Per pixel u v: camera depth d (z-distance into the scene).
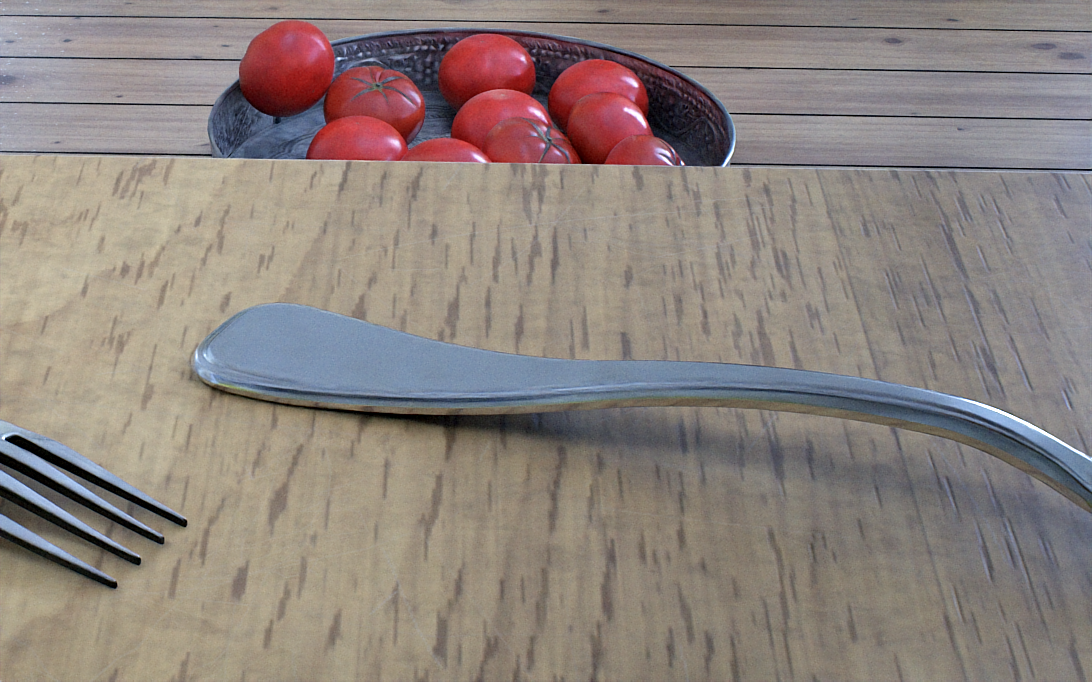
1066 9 2.917
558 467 0.324
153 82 2.778
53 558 0.303
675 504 0.315
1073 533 0.305
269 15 2.953
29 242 0.387
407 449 0.329
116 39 2.897
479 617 0.294
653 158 2.332
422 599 0.298
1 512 0.318
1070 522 0.307
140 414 0.339
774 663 0.283
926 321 0.356
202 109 2.707
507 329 0.358
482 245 0.382
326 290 0.370
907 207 0.390
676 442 0.328
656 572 0.301
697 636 0.289
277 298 0.368
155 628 0.294
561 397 0.325
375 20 2.931
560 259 0.377
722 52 2.818
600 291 0.368
